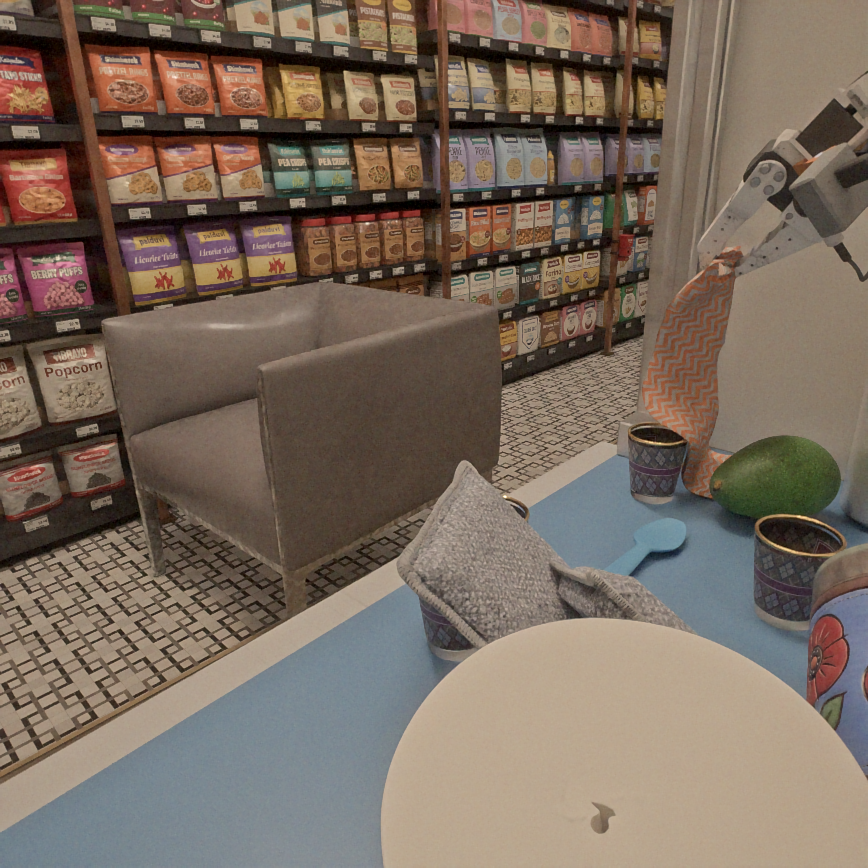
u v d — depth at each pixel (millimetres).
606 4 3173
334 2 2229
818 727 191
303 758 337
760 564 414
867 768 261
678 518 551
